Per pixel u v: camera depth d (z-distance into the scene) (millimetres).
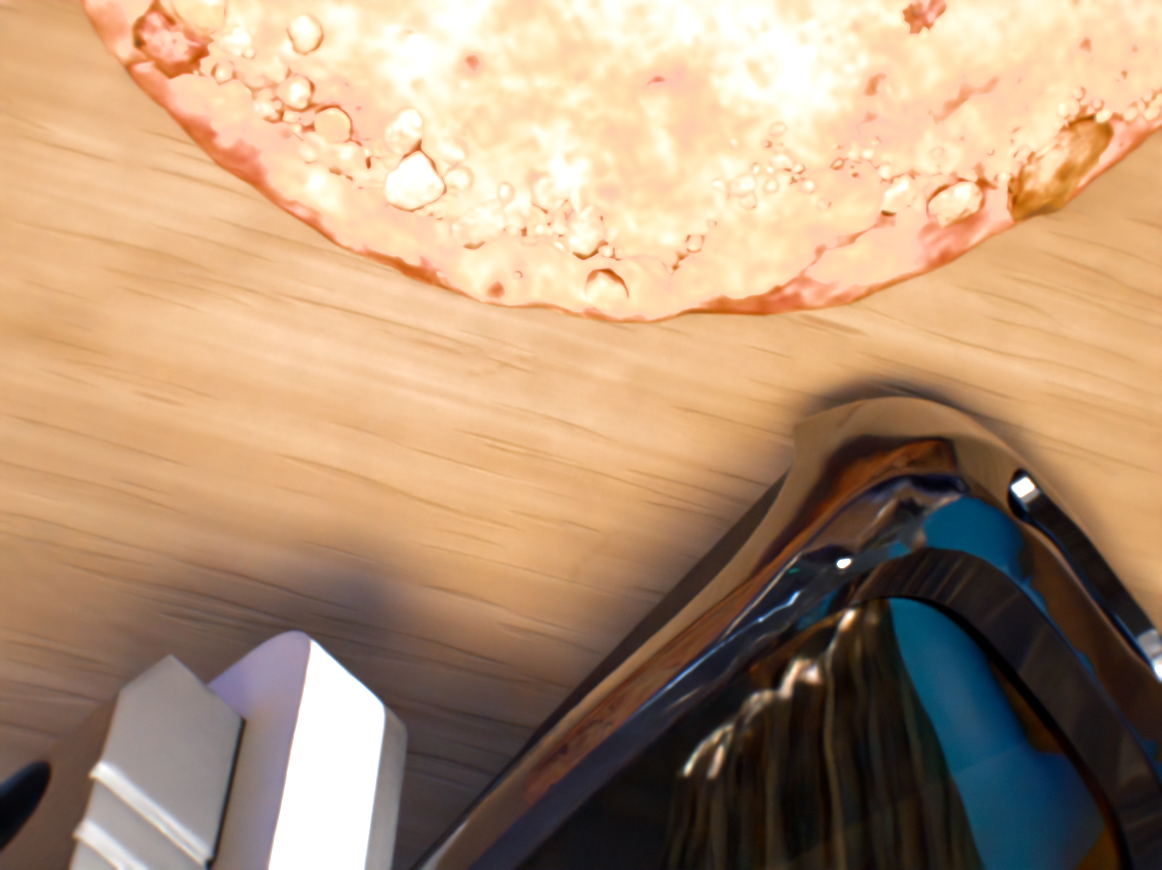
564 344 148
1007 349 151
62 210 143
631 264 140
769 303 142
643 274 140
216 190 144
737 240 137
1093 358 151
